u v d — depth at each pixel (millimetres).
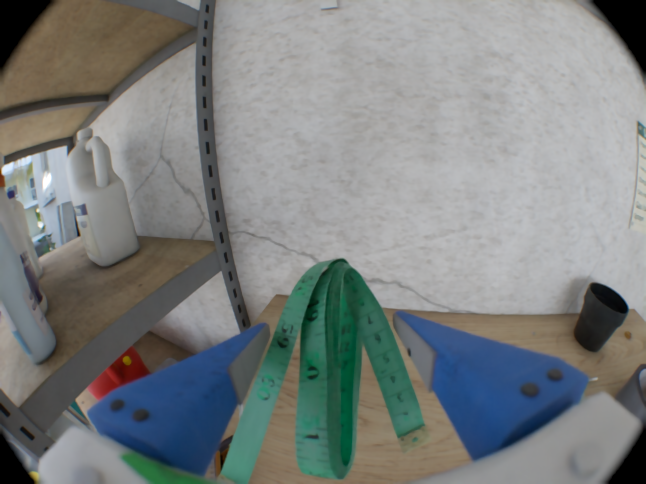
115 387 318
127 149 385
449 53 181
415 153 252
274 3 198
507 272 269
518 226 240
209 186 323
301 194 318
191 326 569
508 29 128
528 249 245
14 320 65
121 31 142
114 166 423
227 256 384
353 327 107
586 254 203
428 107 222
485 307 301
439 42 178
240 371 66
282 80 254
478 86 188
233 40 238
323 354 83
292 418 189
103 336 161
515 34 128
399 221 293
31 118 160
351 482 124
